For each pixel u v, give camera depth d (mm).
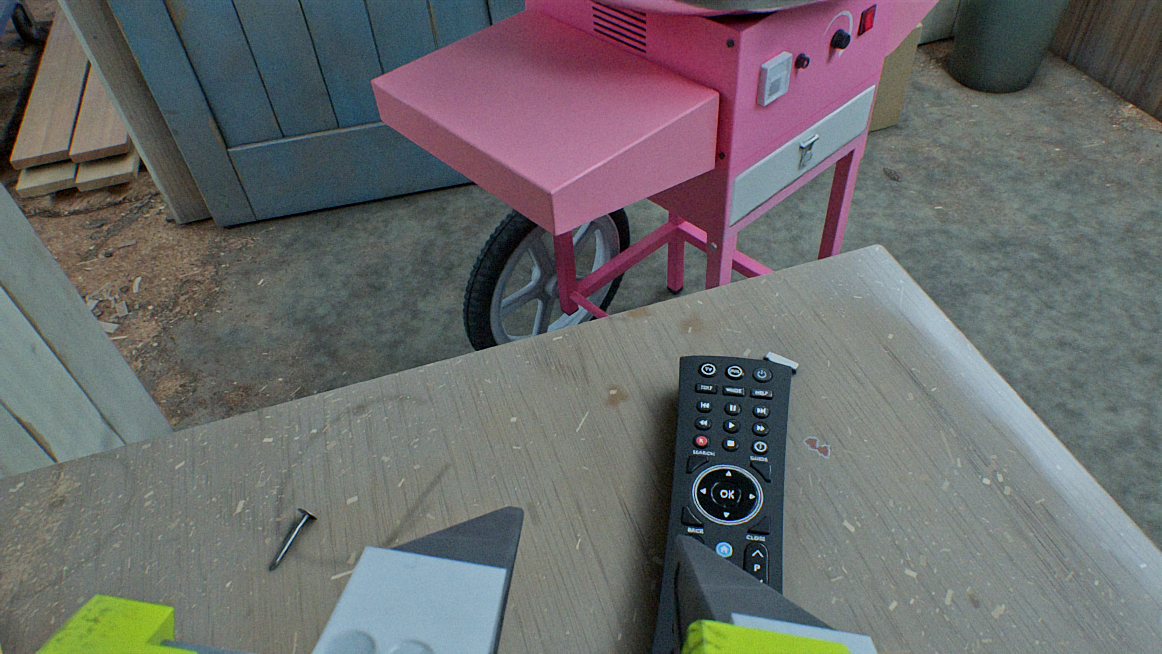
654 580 357
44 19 2890
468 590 123
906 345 441
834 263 490
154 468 416
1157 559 349
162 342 1715
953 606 340
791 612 154
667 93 903
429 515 387
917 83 2231
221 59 1693
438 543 159
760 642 109
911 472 386
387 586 121
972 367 428
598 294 1587
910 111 2139
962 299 1654
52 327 979
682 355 447
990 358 1542
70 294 1053
